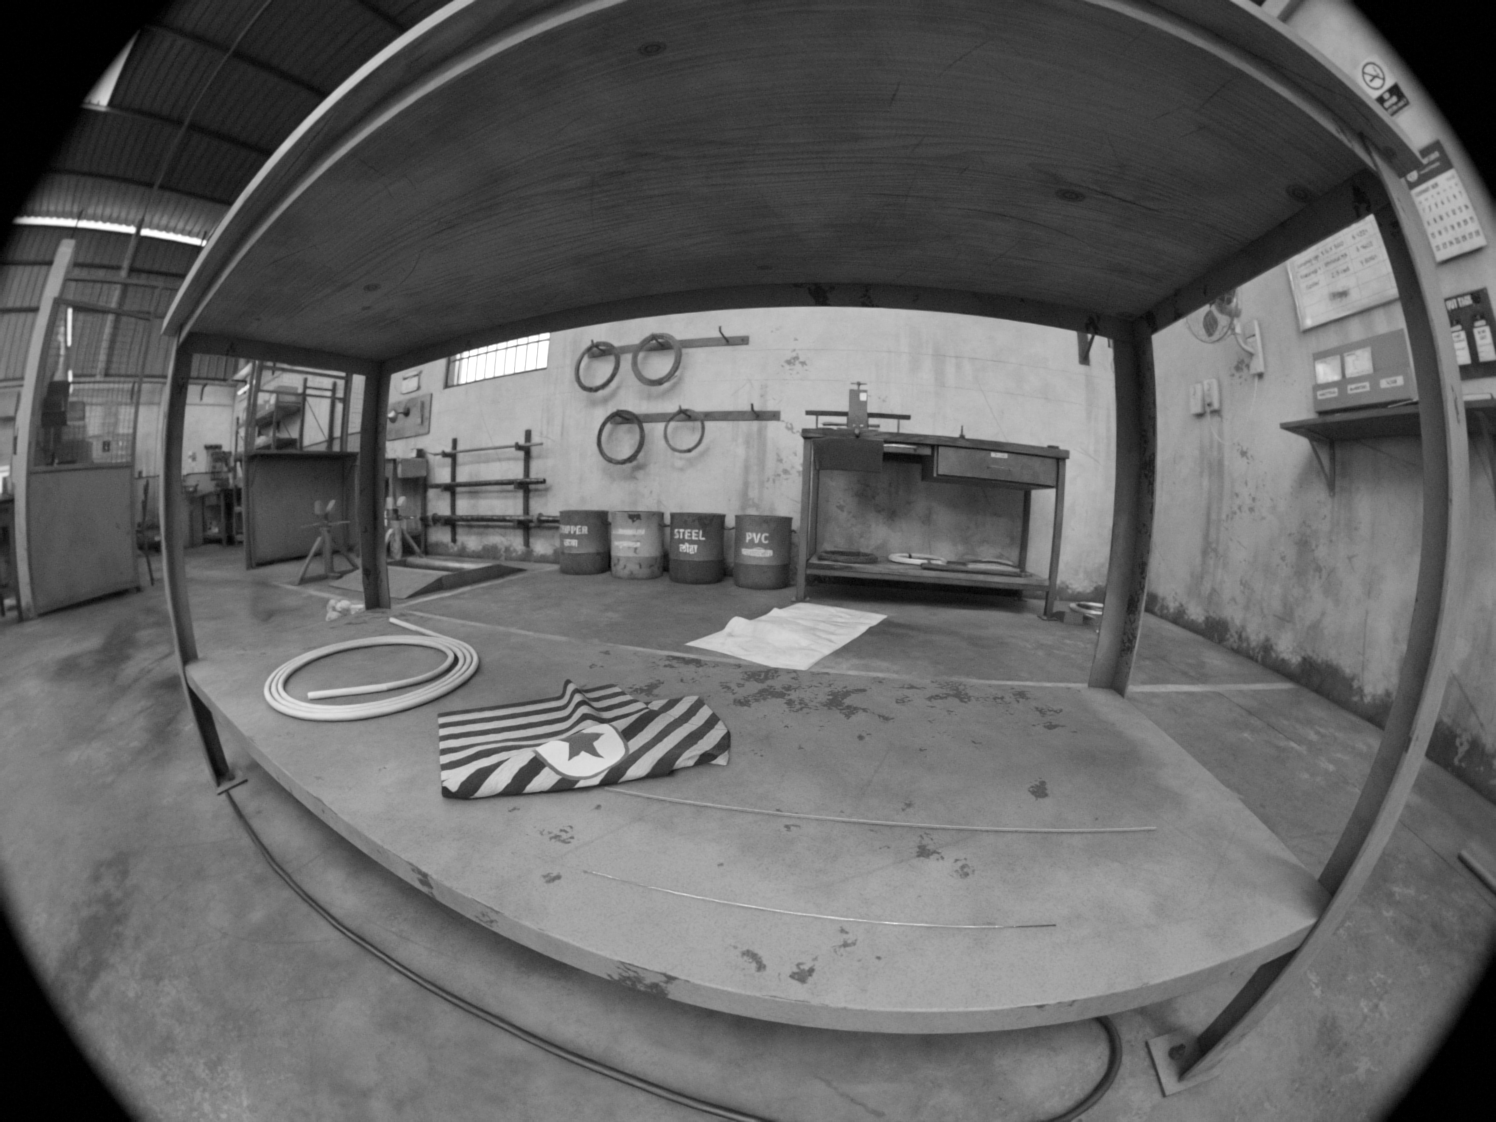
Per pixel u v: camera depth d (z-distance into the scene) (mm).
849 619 2059
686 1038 320
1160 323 453
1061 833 315
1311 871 306
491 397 3260
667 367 2945
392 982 287
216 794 414
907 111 251
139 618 992
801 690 644
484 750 402
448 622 855
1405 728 99
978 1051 281
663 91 241
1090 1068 217
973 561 2554
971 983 190
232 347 435
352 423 3690
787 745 490
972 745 483
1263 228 196
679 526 2716
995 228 405
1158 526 2255
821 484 2867
